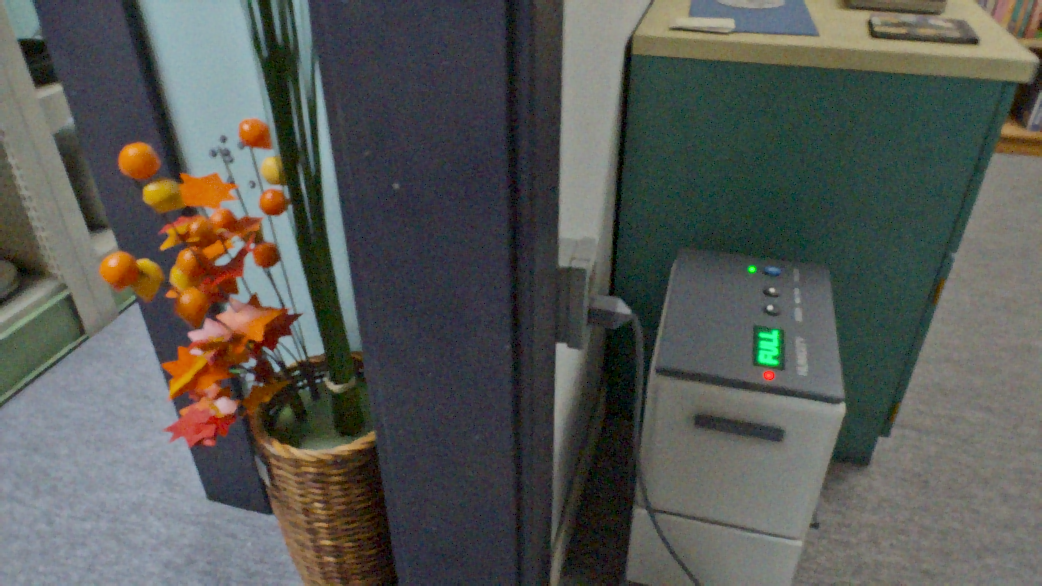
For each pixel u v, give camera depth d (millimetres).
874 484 1404
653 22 1196
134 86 915
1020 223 2292
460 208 639
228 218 875
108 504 1375
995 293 1959
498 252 653
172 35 884
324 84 619
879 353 1306
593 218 1094
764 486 970
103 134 971
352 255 709
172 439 868
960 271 2054
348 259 713
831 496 1380
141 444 1506
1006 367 1697
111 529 1326
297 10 822
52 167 1641
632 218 1300
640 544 1099
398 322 731
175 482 1420
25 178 1580
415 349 744
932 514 1343
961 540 1294
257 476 1291
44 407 1603
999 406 1586
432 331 725
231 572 1249
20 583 1233
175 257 1057
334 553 985
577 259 799
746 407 910
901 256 1201
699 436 955
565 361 1034
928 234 1170
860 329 1291
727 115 1158
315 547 986
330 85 617
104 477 1431
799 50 1079
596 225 1133
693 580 1079
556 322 812
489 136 595
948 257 1185
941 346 1766
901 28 1112
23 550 1289
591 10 850
